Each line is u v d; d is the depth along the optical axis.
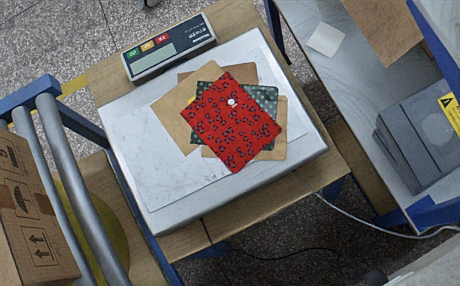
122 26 1.825
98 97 1.061
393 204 1.460
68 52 1.758
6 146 0.784
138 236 1.287
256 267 1.501
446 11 0.518
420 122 0.859
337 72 1.029
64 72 1.722
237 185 0.913
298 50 1.842
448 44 0.509
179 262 1.478
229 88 0.984
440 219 0.736
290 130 0.965
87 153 1.602
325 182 1.030
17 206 0.708
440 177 0.909
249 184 0.916
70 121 1.144
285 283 1.486
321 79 1.023
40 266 0.672
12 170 0.760
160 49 1.060
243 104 0.973
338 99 1.005
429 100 0.879
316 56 1.040
